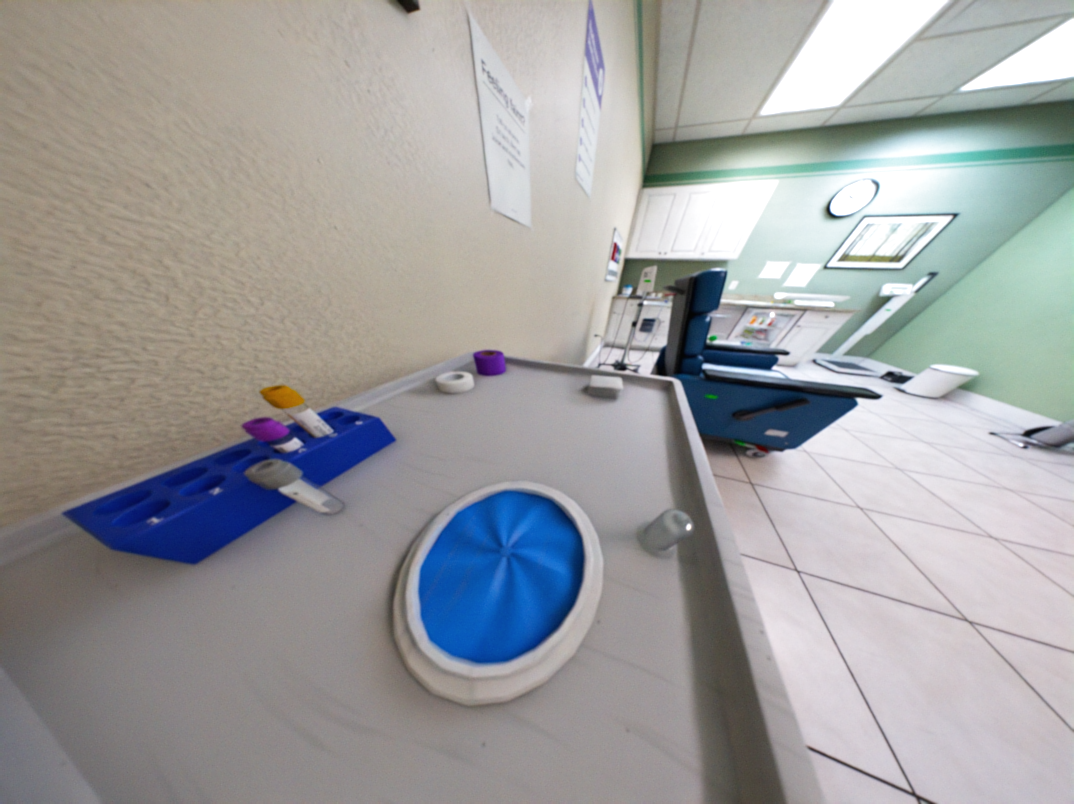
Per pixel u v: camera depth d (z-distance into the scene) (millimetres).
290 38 206
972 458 1340
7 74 127
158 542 122
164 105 166
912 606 690
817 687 541
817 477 1156
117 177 159
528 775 83
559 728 92
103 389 175
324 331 290
